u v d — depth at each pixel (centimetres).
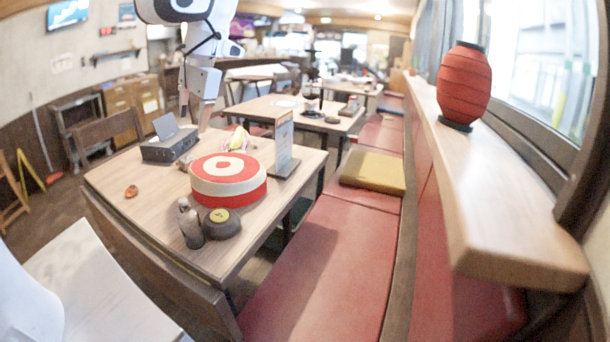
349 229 82.0
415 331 36.7
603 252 5.4
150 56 648.9
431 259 46.2
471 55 27.4
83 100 161.3
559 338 6.8
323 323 50.6
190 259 35.0
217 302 31.8
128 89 212.8
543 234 11.4
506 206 15.0
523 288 15.3
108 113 197.1
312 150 75.4
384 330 48.3
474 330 18.0
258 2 485.9
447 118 36.4
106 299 21.6
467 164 22.0
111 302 21.5
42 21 85.3
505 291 15.8
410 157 142.2
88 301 20.1
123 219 44.1
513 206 15.0
